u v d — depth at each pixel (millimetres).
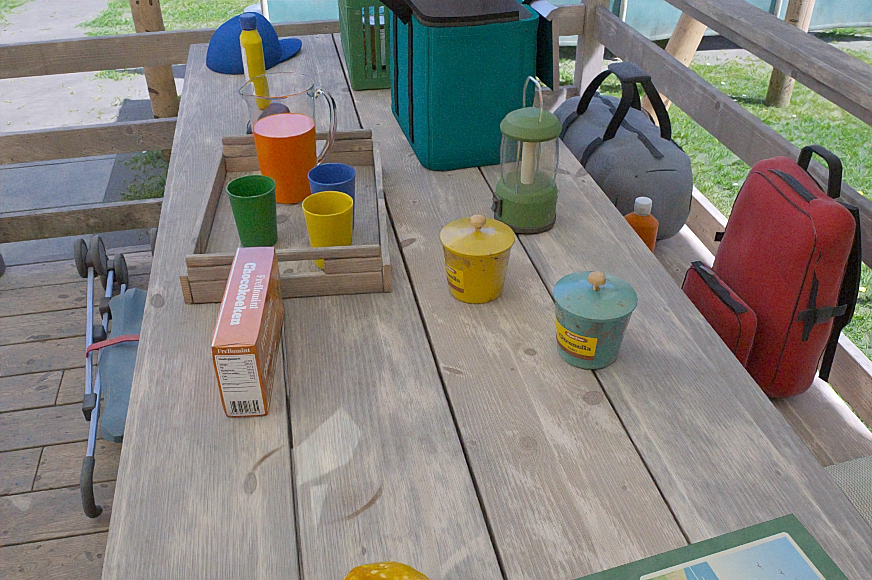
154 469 874
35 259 2646
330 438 910
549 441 905
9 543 1695
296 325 1089
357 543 790
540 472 867
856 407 1463
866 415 1438
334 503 832
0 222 2473
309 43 2116
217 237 1265
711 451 890
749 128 1701
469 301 1123
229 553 782
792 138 3381
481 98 1408
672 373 1001
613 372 1004
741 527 803
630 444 900
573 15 2467
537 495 840
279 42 1998
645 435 912
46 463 1888
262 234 1212
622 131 1801
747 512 818
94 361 2203
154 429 925
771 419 931
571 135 1888
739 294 1378
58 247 2711
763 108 3674
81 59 2246
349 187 1217
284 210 1338
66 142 2373
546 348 1044
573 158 1519
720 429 918
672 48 2630
